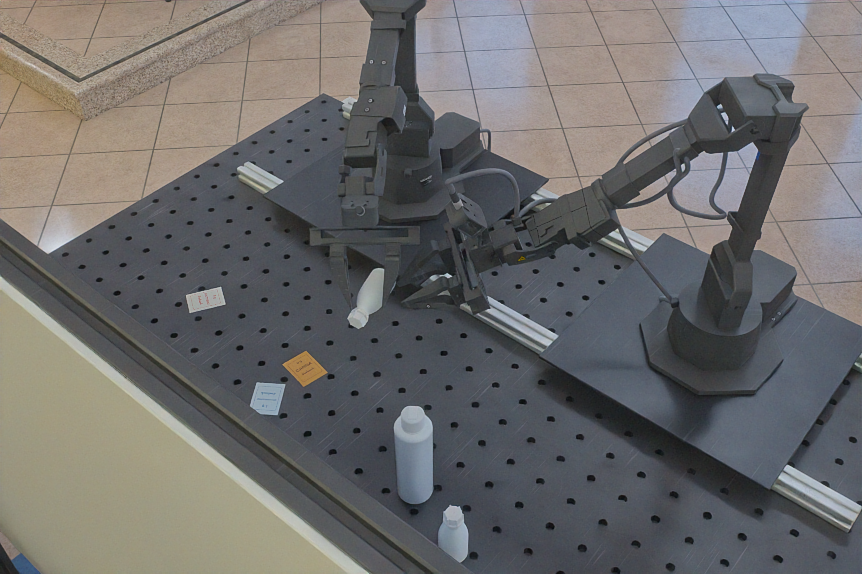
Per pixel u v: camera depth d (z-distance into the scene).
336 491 0.435
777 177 1.186
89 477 0.657
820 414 1.332
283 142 1.892
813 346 1.423
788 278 1.457
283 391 1.408
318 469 0.444
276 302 1.551
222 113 3.539
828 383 1.369
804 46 3.902
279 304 1.547
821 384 1.367
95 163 3.306
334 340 1.487
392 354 1.464
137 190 3.189
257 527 0.456
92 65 3.536
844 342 1.429
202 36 3.732
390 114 1.265
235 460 0.448
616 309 1.484
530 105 3.570
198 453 0.454
